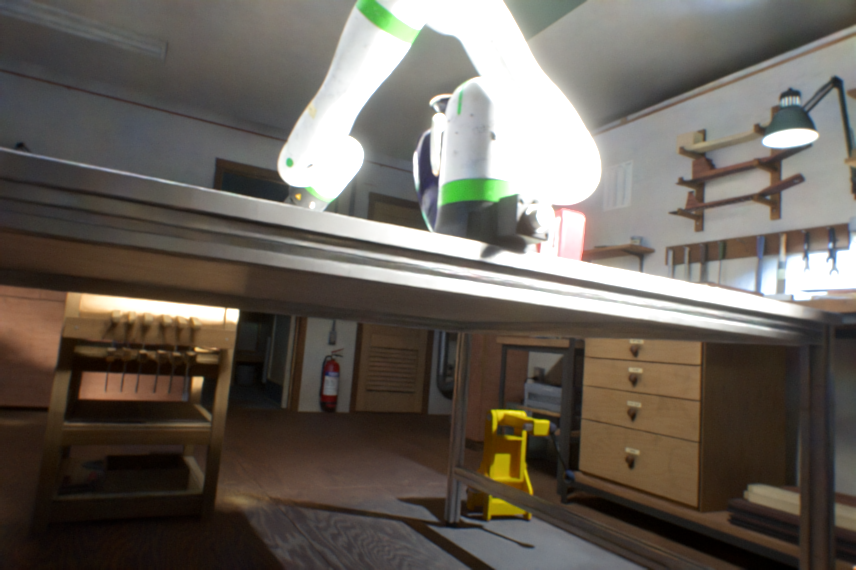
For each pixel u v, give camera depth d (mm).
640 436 2295
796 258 2470
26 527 1739
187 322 1956
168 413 2112
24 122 4176
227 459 2890
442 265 678
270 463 2882
